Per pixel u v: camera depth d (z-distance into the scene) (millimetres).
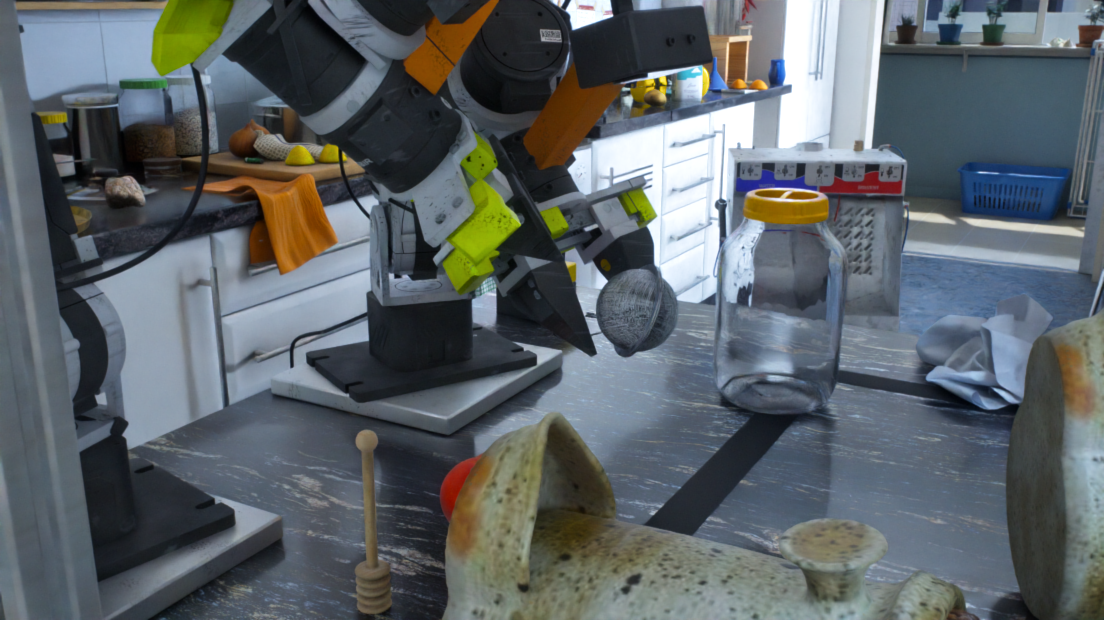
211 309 1830
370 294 953
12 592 227
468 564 399
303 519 713
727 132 3887
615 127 3038
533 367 959
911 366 1008
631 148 3196
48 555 237
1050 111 6313
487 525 399
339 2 453
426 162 516
